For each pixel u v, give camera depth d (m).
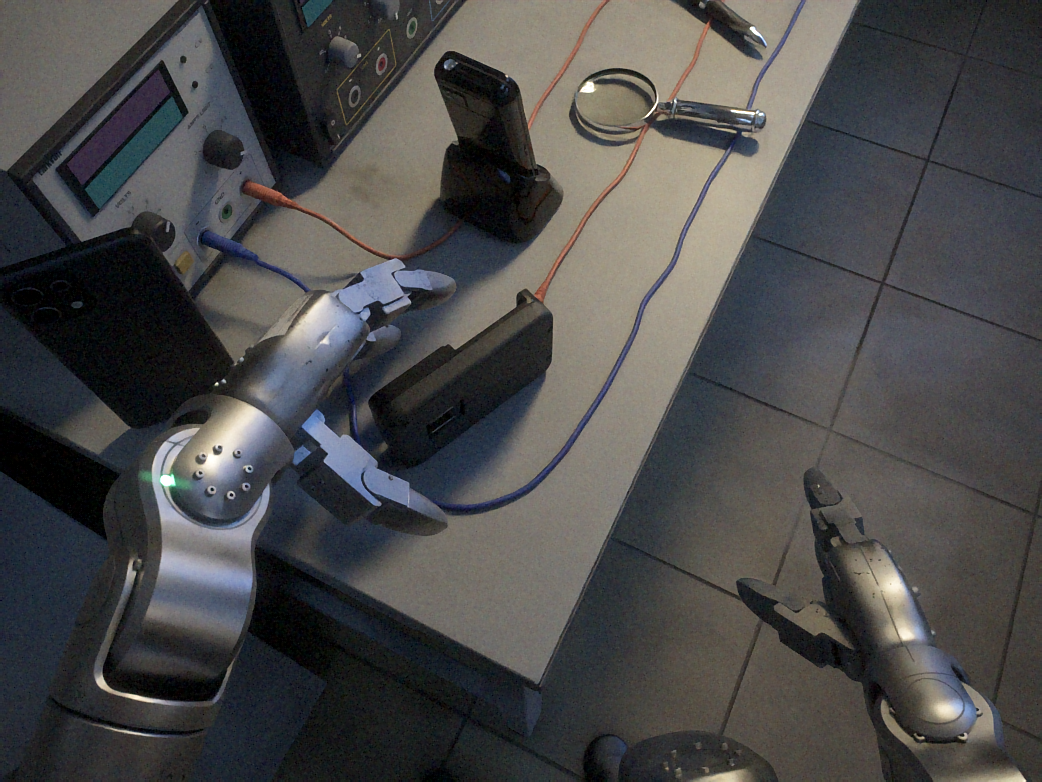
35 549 0.487
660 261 0.577
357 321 0.409
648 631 1.219
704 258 0.578
